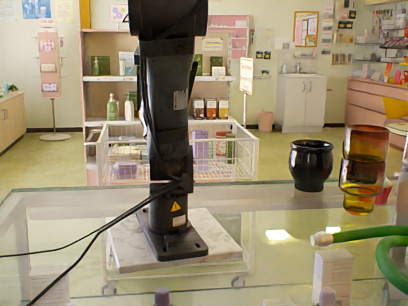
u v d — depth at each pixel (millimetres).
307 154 915
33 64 6021
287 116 6221
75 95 6184
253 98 6520
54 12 5905
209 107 3608
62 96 6165
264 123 6313
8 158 4844
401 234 686
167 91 567
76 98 6196
